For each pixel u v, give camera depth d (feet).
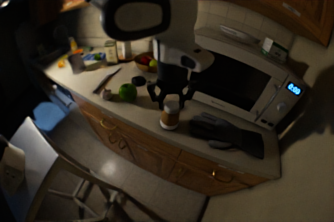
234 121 1.568
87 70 2.229
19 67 4.189
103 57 2.688
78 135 4.214
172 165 2.002
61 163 0.912
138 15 0.436
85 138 4.184
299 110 1.052
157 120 1.475
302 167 0.677
